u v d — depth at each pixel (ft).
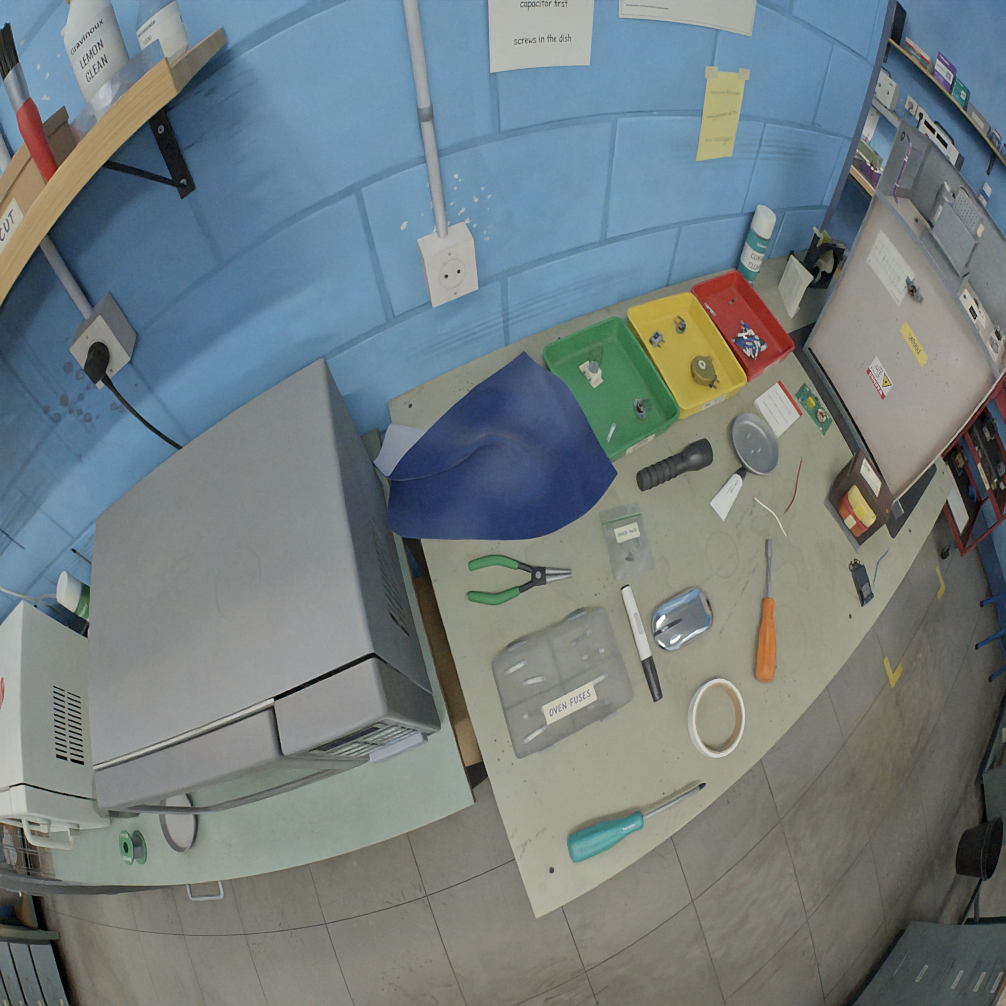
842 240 6.000
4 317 0.689
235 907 3.259
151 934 2.859
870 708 3.553
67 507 1.519
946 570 3.968
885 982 1.595
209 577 1.209
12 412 0.943
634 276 2.443
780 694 1.600
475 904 3.394
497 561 1.929
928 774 2.915
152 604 1.180
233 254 1.345
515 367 2.386
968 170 2.143
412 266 1.817
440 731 1.814
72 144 0.520
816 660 1.628
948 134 2.092
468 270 1.803
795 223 2.537
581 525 2.006
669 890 3.260
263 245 1.391
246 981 2.864
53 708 1.311
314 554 1.218
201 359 1.572
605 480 1.970
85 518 1.661
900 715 3.393
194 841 1.565
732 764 1.519
